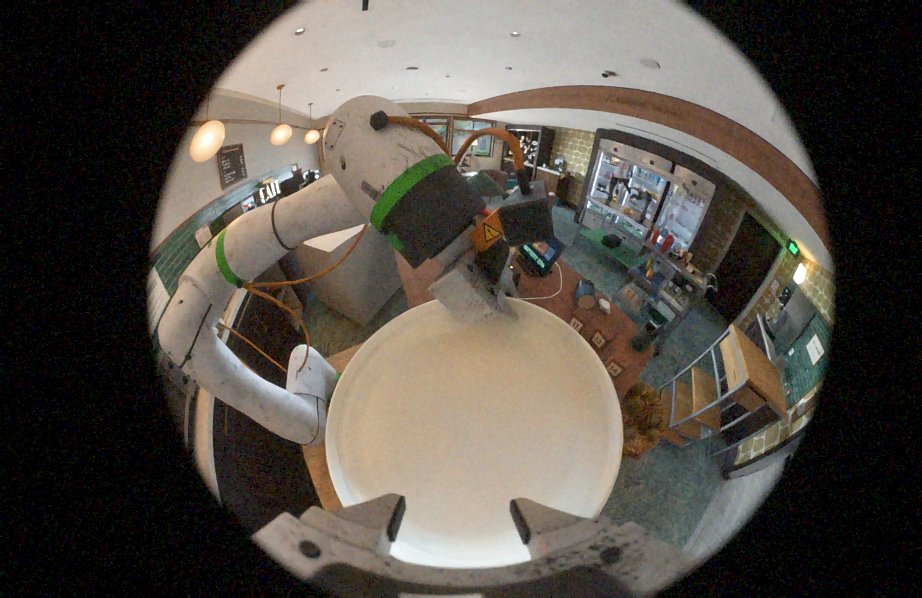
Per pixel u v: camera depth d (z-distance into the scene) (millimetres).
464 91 2940
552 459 124
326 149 106
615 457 89
